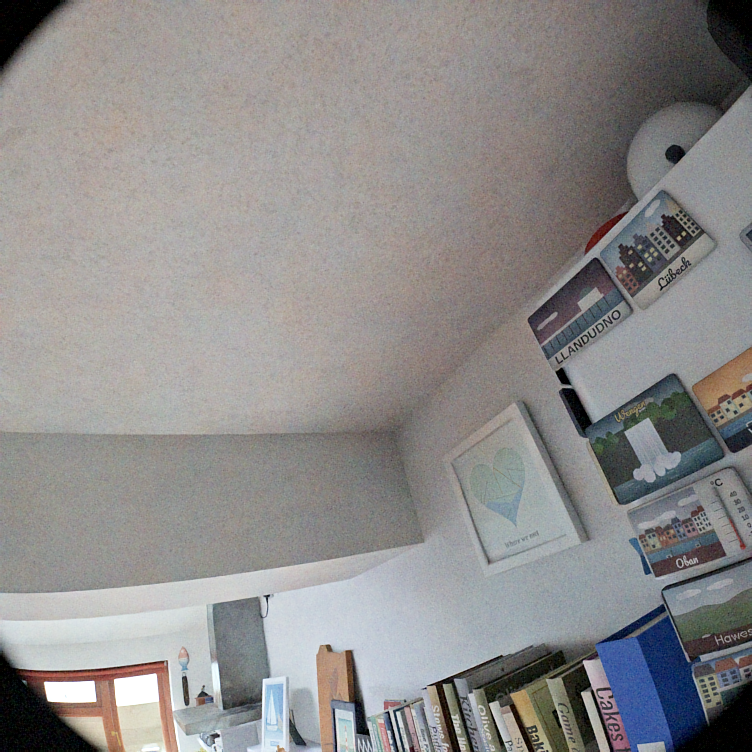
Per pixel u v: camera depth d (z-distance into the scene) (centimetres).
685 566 24.8
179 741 285.3
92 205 41.2
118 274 49.4
